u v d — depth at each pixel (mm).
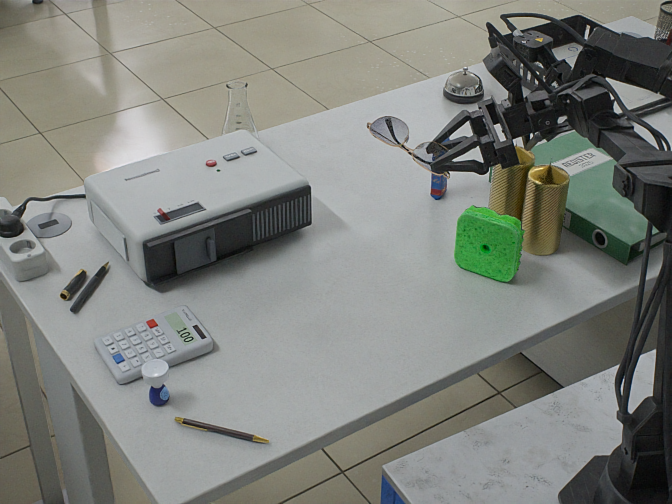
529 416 1408
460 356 1474
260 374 1440
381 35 4195
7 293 1848
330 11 4392
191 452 1321
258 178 1677
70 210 1774
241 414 1376
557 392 1447
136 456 1315
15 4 4423
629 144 1230
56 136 3501
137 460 1309
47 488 2140
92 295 1583
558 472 1327
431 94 2136
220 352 1477
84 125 3565
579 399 1436
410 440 2367
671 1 2291
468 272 1637
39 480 2119
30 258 1596
